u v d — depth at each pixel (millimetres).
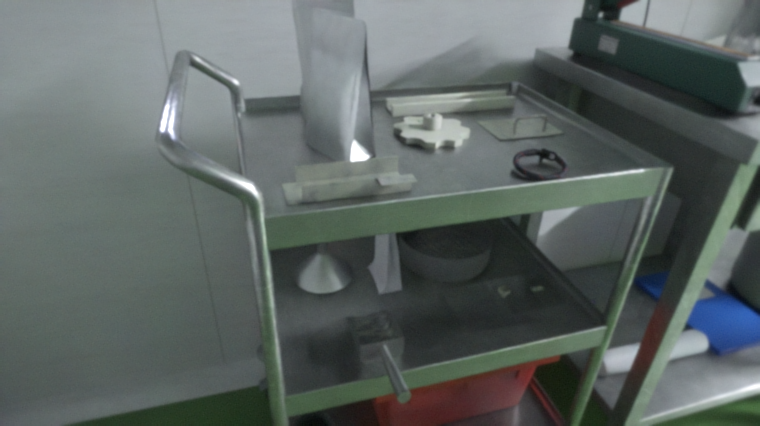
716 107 779
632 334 1265
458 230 1162
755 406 1344
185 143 1028
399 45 1054
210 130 1030
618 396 1041
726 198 751
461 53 1103
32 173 971
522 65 1162
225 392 1344
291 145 805
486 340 874
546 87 1212
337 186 643
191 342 1294
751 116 746
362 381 766
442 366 804
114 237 1087
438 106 948
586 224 1498
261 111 941
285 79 1021
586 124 888
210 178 526
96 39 888
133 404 1297
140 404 1299
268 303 633
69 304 1137
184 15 909
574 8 1127
